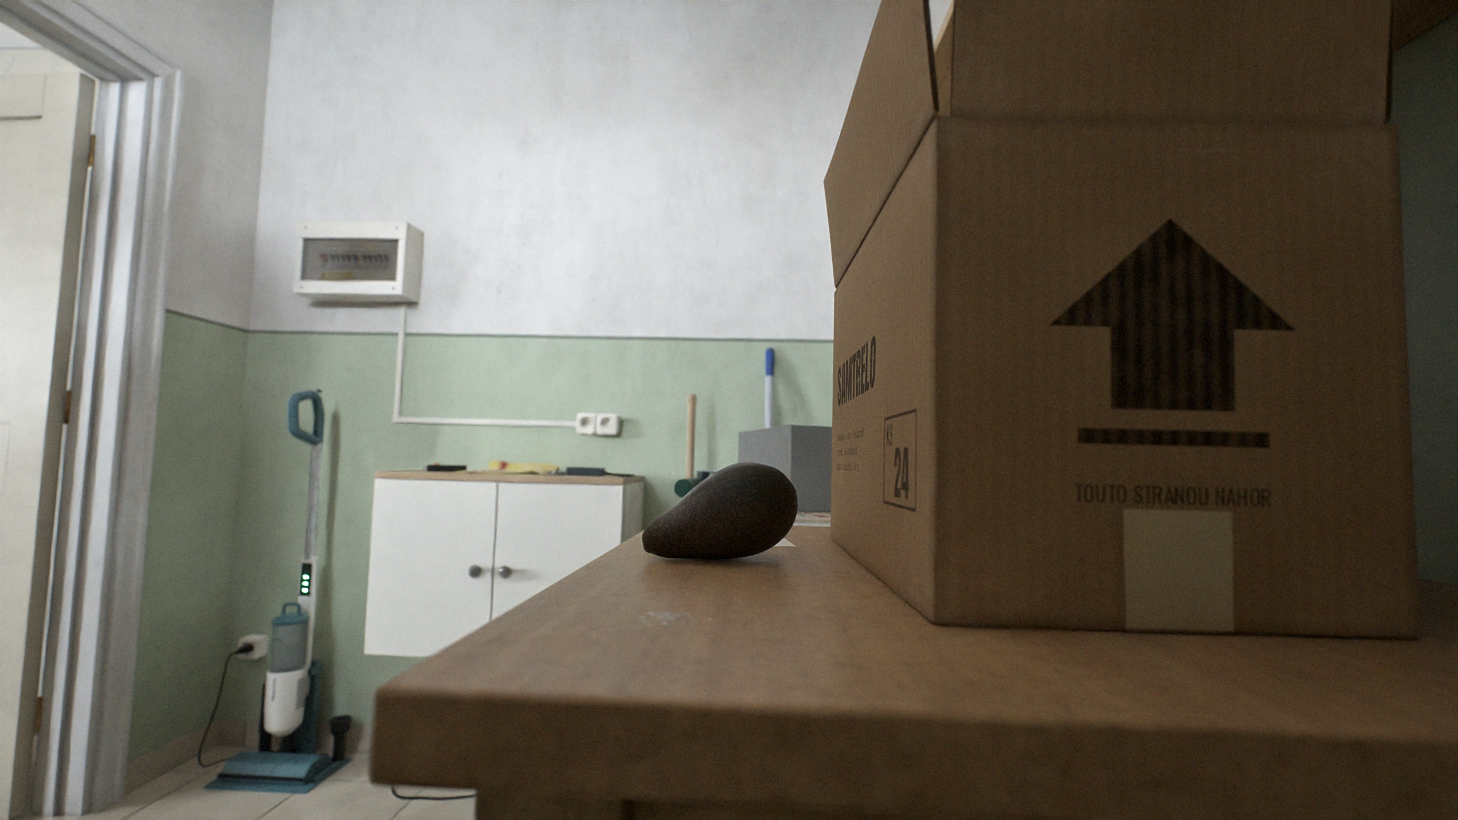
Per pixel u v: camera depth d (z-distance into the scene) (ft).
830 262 6.648
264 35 7.016
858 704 0.618
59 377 5.458
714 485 1.456
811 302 6.630
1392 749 0.581
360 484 6.724
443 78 6.985
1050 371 0.948
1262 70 0.965
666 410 6.625
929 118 1.009
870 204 1.433
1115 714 0.609
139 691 5.759
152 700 5.885
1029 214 0.961
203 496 6.377
